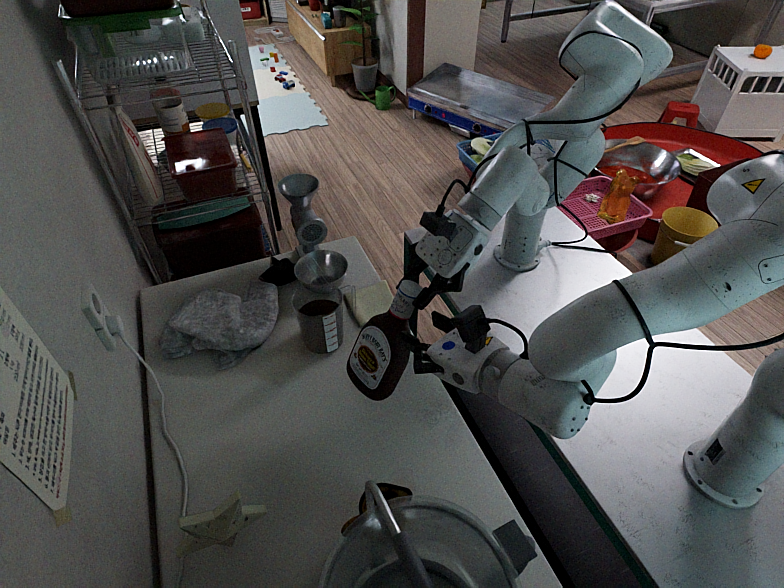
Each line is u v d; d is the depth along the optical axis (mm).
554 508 1371
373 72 3805
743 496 872
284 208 2833
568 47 872
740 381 1059
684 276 552
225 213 1625
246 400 1066
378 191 2962
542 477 1434
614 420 990
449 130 3524
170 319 1169
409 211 2814
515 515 894
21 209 740
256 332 1145
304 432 1011
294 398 1069
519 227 1236
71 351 766
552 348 597
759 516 860
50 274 775
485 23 5253
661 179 2937
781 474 914
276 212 2603
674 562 807
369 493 599
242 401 1064
